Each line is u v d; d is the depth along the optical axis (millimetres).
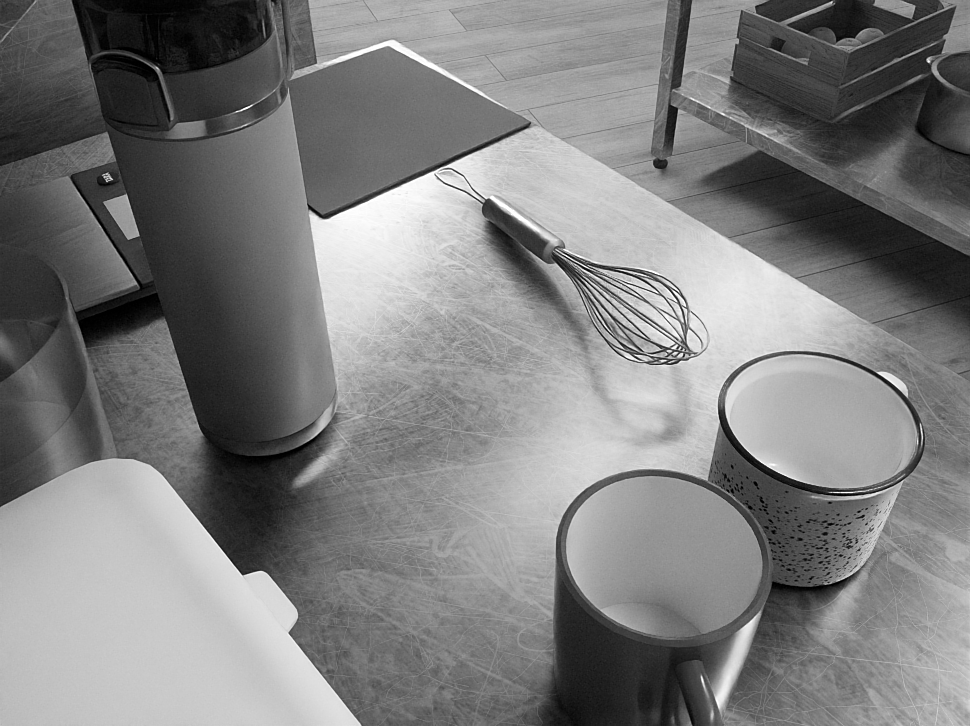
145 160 395
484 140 775
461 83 856
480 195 705
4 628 313
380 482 511
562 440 532
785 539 433
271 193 421
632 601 446
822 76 2080
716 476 457
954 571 464
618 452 525
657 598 442
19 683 298
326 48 2961
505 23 3082
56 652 306
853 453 482
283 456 526
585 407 551
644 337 538
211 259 426
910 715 410
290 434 511
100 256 639
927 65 2246
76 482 357
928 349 1889
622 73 2805
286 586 463
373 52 900
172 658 304
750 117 2149
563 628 370
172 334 477
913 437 429
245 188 410
